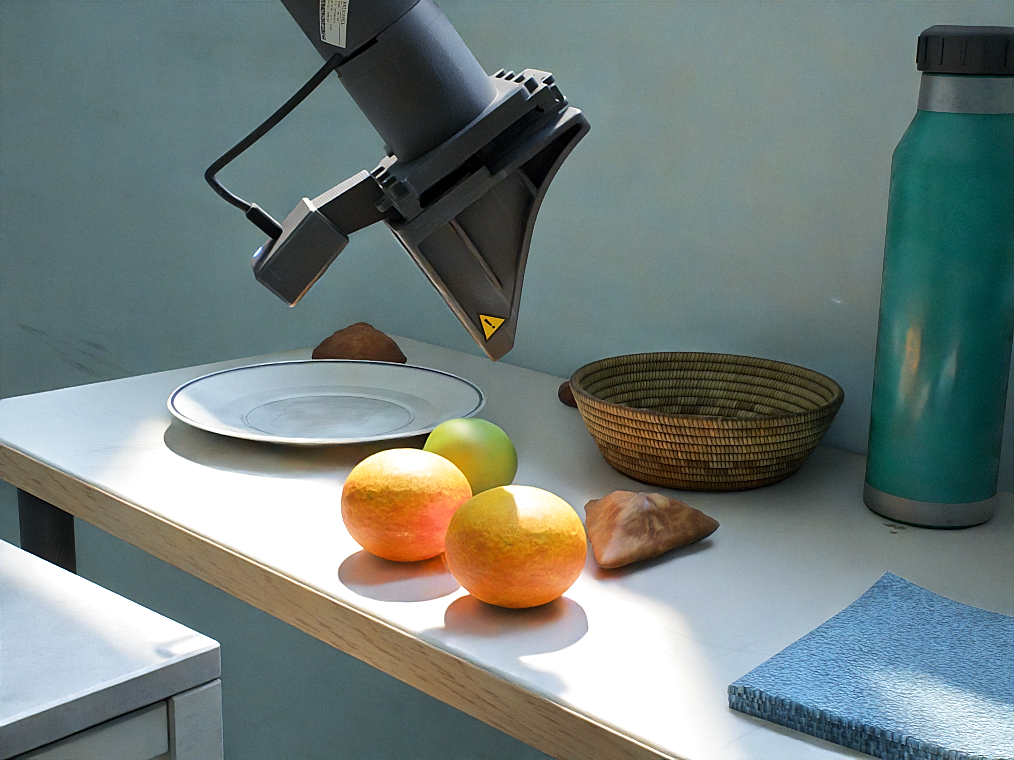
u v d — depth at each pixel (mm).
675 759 559
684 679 621
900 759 553
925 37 772
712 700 603
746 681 594
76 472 878
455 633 662
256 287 1412
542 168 688
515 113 665
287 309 1381
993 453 808
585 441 963
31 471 911
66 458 904
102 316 1634
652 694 607
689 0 993
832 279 947
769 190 971
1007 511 843
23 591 642
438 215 667
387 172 700
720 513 829
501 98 673
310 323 1359
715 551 770
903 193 785
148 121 1503
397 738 1363
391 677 1355
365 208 686
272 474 882
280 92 1336
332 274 1323
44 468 898
